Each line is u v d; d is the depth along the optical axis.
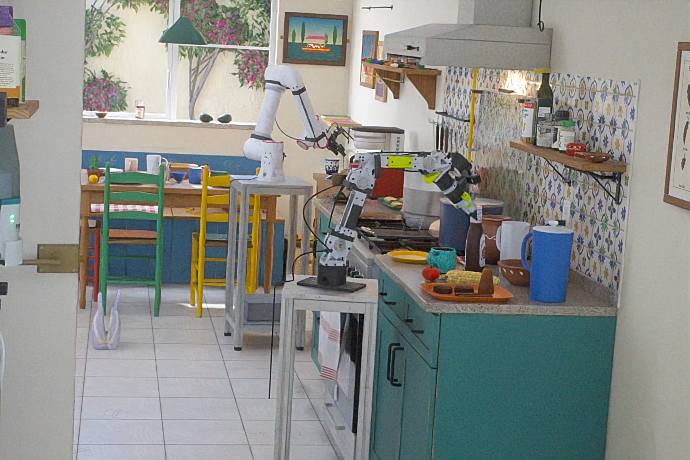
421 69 6.607
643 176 4.050
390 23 7.895
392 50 5.452
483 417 4.198
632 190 4.132
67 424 4.004
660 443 3.866
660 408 3.873
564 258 4.208
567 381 4.225
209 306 8.202
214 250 8.861
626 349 4.140
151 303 8.193
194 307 8.148
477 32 4.888
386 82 7.558
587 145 4.526
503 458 4.230
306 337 7.525
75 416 5.798
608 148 4.333
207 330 7.558
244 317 7.256
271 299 7.278
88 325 7.516
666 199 3.825
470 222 4.656
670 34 3.887
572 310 4.190
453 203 4.607
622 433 4.152
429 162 4.512
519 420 4.219
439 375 4.152
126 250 8.766
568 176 4.693
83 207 7.829
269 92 7.262
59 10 3.805
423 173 4.529
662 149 3.916
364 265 5.029
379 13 8.239
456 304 4.125
